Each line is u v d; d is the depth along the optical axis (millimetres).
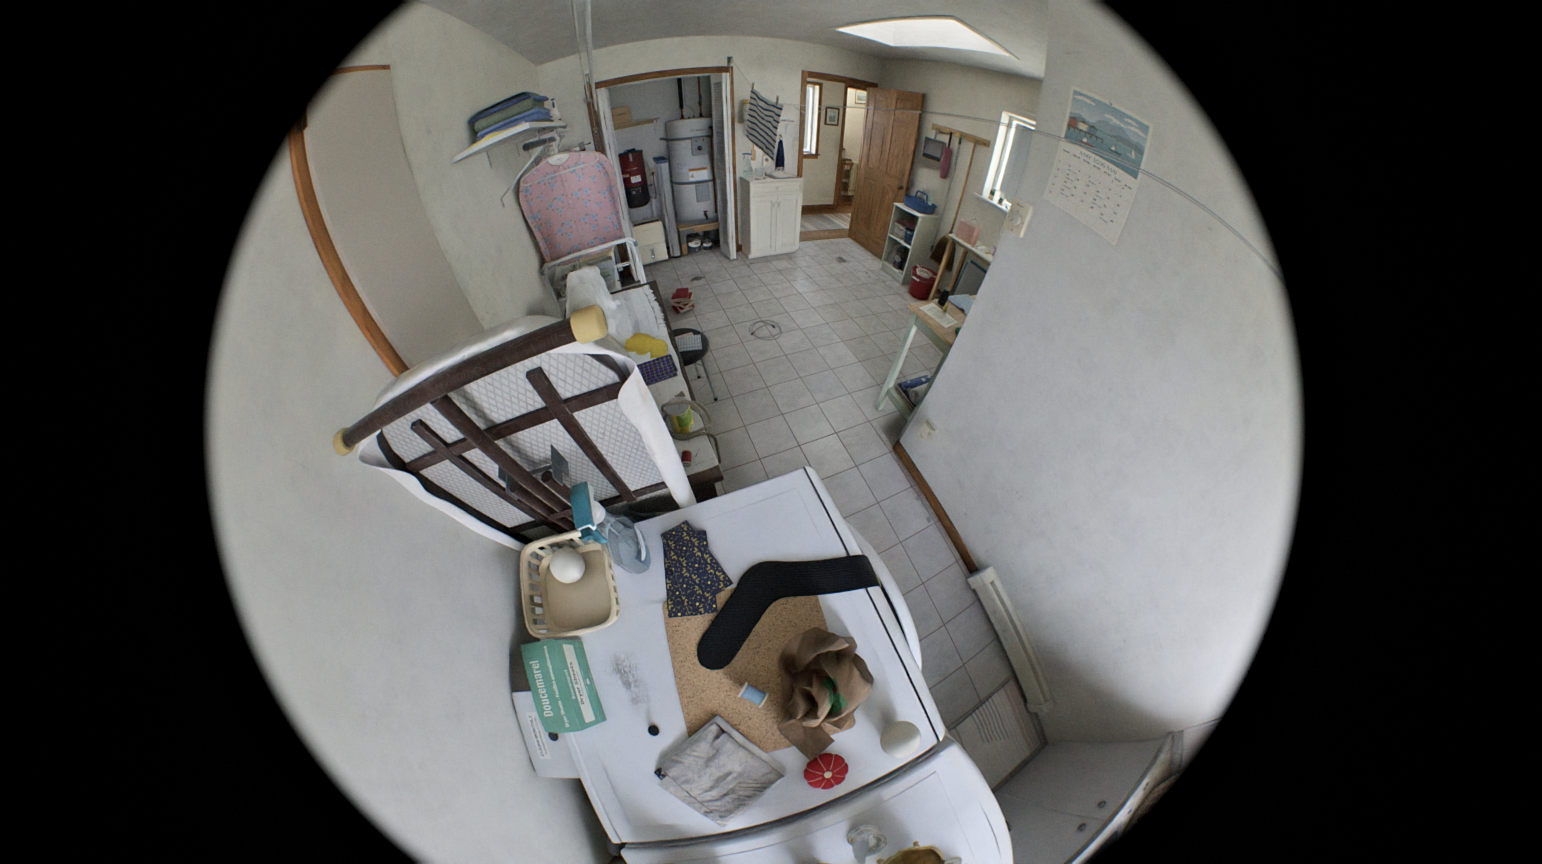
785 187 2749
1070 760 445
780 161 2703
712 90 1980
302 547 111
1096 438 681
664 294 2943
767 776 358
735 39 1563
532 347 261
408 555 339
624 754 378
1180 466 371
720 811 311
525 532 649
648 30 1134
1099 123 255
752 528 661
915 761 369
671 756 383
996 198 1884
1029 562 1030
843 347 2449
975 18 439
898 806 291
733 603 563
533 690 358
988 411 1143
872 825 270
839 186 4348
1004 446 1099
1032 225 675
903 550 1532
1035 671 916
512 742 332
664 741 403
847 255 3472
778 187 2730
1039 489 954
